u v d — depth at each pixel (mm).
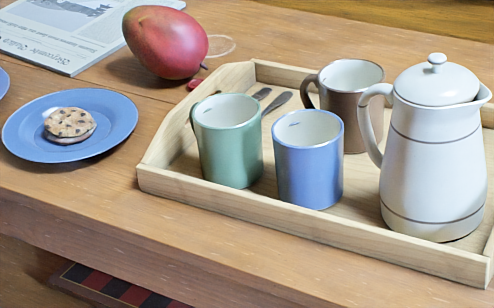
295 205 1143
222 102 1248
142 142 1366
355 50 1499
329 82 1281
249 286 1208
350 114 1229
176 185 1226
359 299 1060
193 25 1436
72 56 1583
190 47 1432
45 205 1285
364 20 2576
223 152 1200
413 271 1085
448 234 1098
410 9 2593
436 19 2530
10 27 1698
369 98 1104
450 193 1066
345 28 1560
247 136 1193
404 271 1087
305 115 1191
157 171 1234
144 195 1264
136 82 1504
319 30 1565
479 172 1074
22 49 1623
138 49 1452
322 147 1125
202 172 1253
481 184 1083
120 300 1570
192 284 1274
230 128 1177
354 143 1256
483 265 1029
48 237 1413
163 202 1247
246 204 1175
